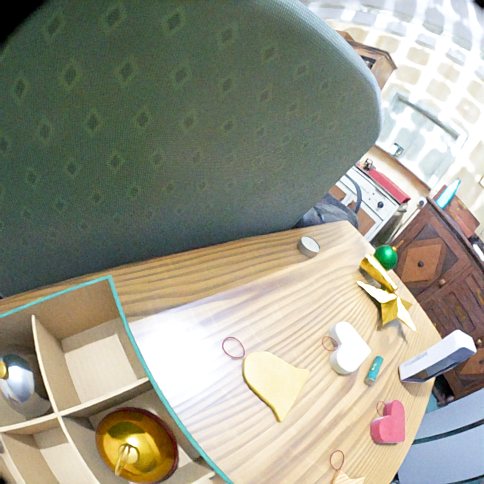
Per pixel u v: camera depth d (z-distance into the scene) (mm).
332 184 385
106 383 122
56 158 92
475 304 816
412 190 1407
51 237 145
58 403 64
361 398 202
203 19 63
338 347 232
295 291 282
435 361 191
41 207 112
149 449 71
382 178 1230
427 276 1099
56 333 113
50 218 128
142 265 216
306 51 111
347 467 133
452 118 881
